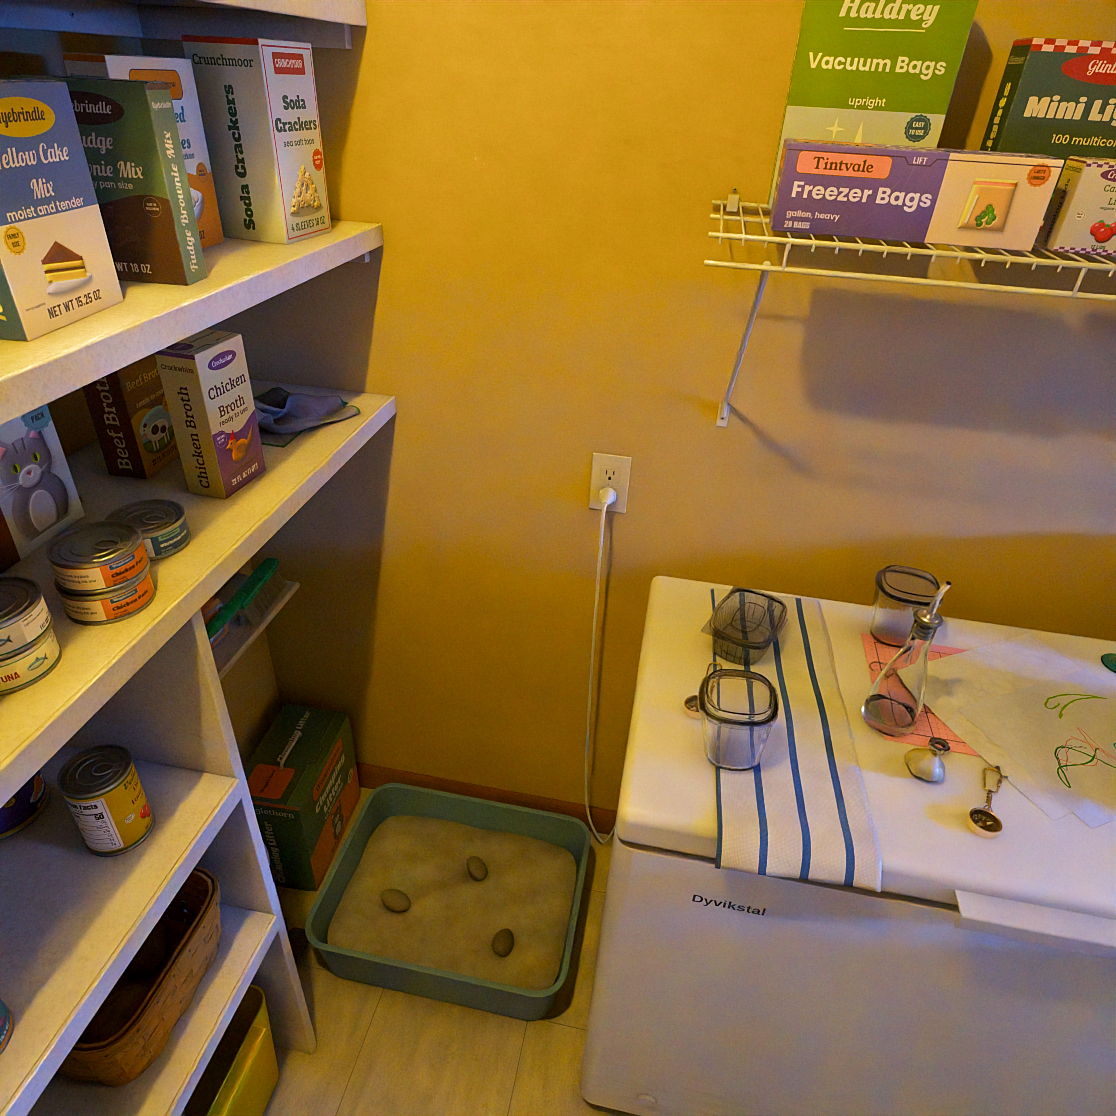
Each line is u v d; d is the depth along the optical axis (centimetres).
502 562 150.5
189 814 94.9
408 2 103.1
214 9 106.2
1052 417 115.8
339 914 159.4
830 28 88.6
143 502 92.2
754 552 138.4
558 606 153.7
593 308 120.3
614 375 125.6
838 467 126.6
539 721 172.5
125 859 89.2
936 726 105.6
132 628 77.4
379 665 172.8
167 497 100.5
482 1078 141.0
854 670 115.3
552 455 135.7
